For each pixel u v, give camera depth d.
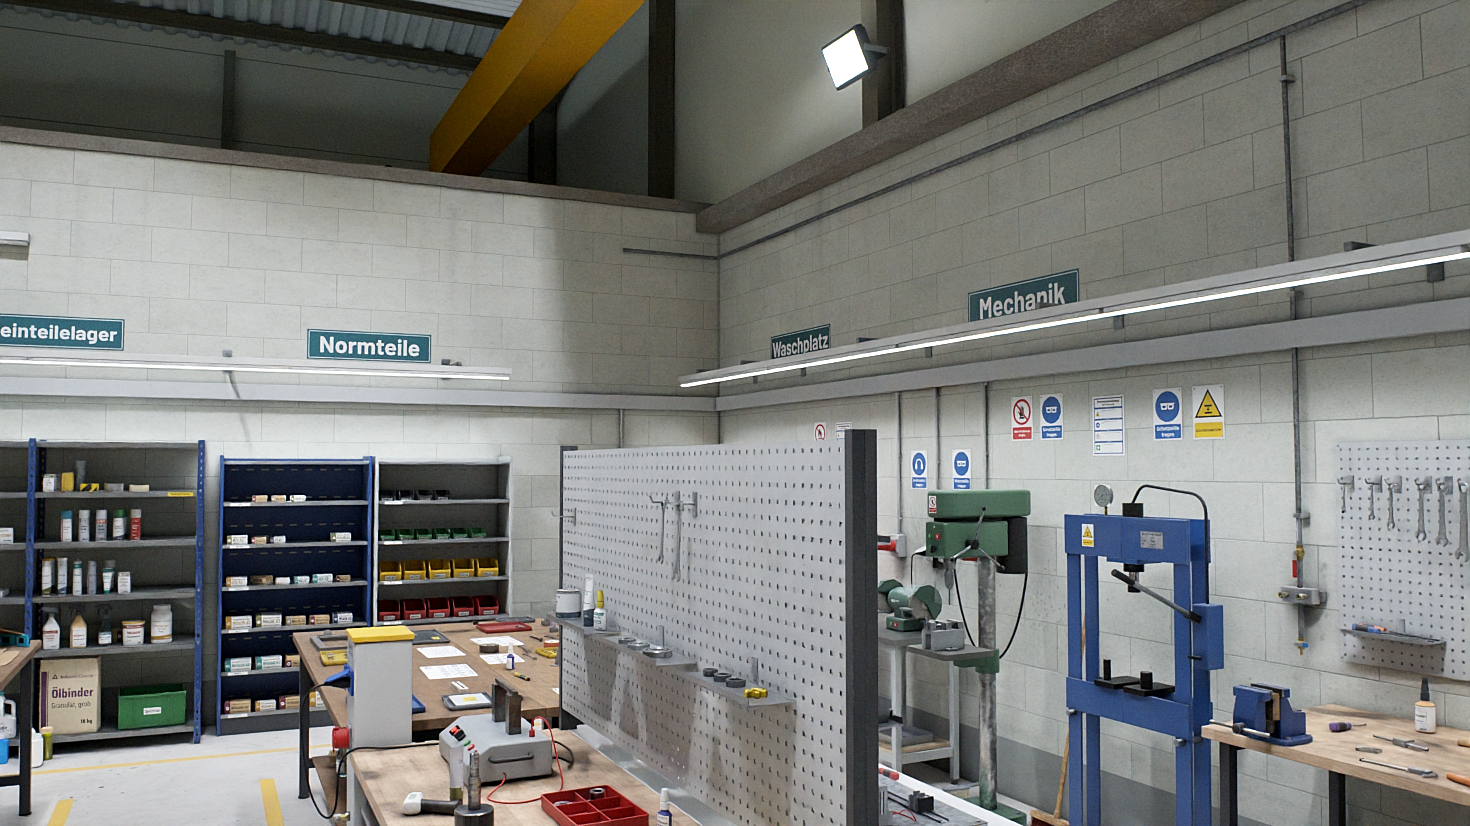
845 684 2.161
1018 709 5.832
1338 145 4.214
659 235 9.151
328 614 7.605
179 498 7.443
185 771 6.331
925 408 6.656
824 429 7.731
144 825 5.356
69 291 7.199
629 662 3.250
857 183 7.408
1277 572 4.427
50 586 6.708
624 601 3.299
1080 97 5.507
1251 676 4.524
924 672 6.602
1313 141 4.313
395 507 8.085
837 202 7.640
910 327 6.816
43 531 7.065
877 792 2.142
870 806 2.133
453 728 3.473
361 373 7.590
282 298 7.804
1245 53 4.611
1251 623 4.533
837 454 2.209
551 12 8.481
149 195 7.443
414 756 3.485
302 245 7.882
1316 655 4.255
